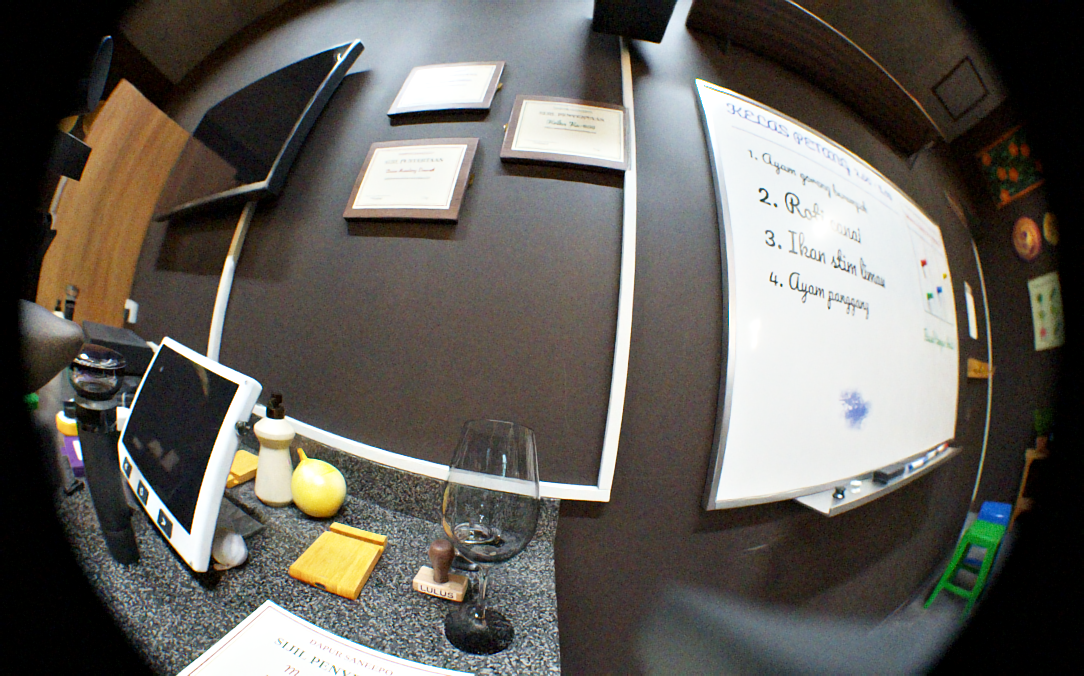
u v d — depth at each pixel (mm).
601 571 392
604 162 491
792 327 438
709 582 378
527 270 475
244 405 179
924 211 529
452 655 150
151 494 89
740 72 580
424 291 471
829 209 483
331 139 537
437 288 471
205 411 161
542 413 439
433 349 455
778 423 411
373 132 534
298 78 493
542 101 519
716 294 467
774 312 443
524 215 491
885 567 318
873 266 461
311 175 520
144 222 515
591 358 452
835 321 439
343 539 260
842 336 434
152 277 499
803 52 507
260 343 457
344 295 471
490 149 516
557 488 405
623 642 358
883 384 413
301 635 106
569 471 424
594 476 422
